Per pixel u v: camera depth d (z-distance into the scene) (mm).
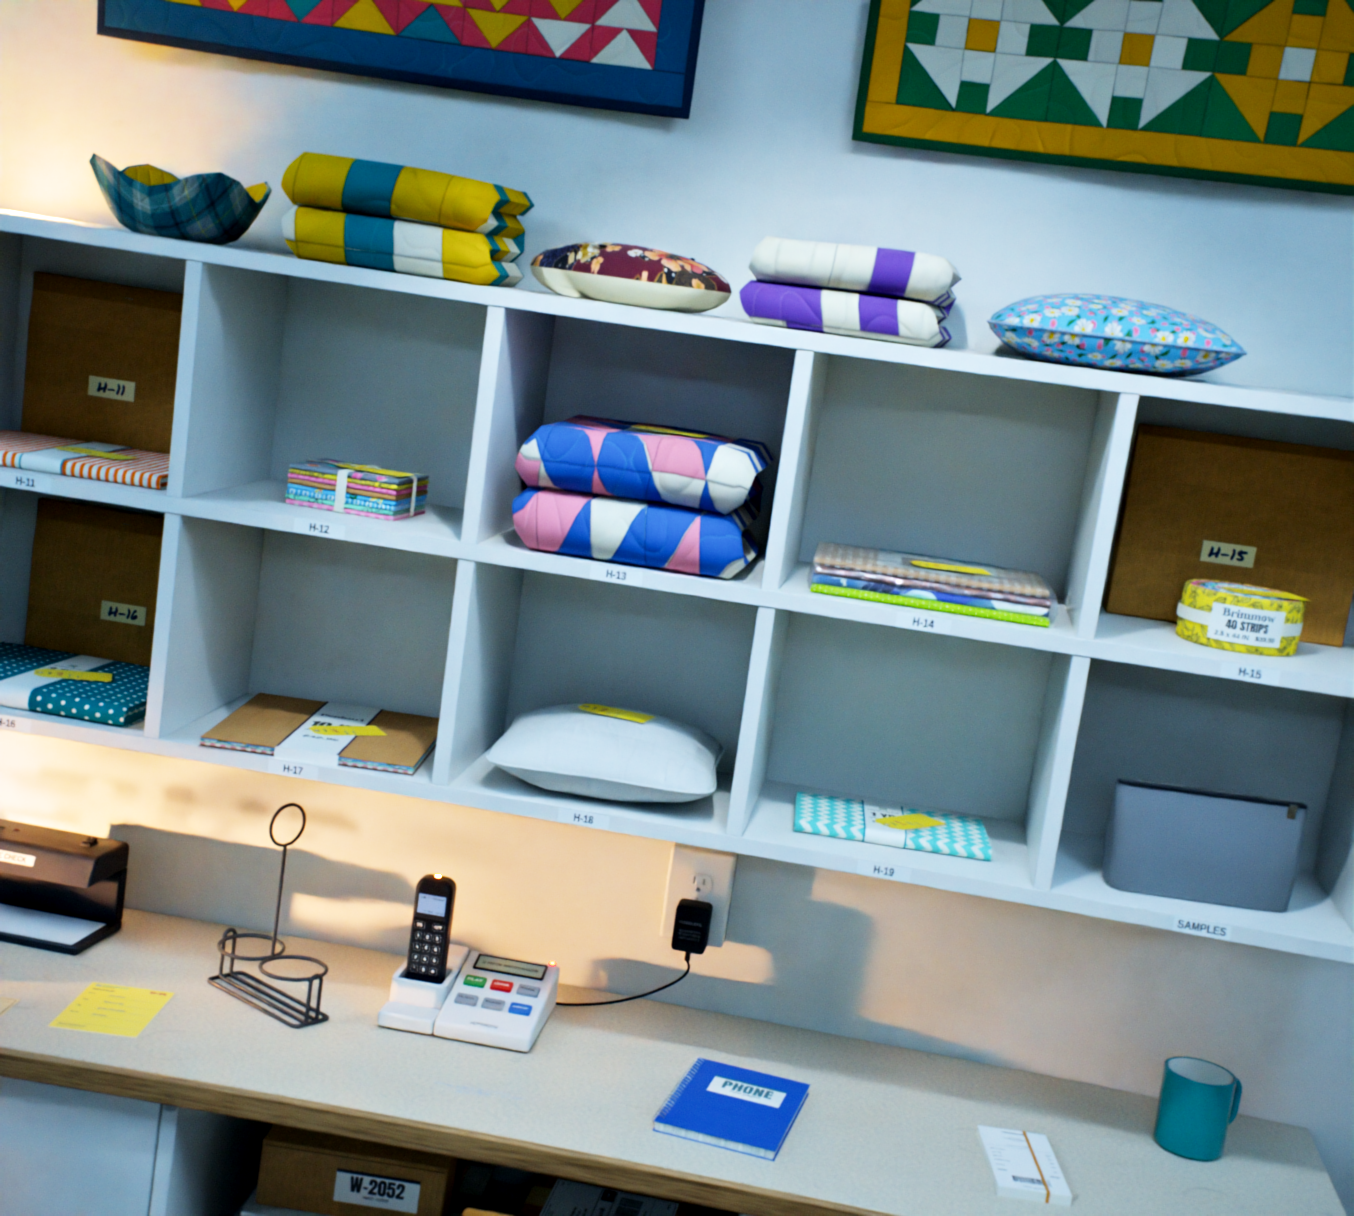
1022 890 2168
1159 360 2080
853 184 2372
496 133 2424
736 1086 2295
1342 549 2293
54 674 2412
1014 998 2496
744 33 2364
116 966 2441
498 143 2425
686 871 2491
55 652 2539
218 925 2622
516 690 2516
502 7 2378
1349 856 2244
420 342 2465
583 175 2416
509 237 2363
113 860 2508
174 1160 2193
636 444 2161
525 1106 2193
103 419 2503
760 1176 2103
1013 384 2369
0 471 2263
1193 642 2196
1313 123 2260
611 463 2157
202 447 2277
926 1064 2477
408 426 2483
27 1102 2200
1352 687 2085
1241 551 2307
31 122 2505
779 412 2414
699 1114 2206
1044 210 2345
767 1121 2213
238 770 2600
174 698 2315
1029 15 2296
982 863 2239
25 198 2522
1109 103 2288
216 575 2386
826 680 2456
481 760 2386
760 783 2394
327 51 2412
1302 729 2383
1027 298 2187
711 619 2465
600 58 2366
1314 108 2258
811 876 2510
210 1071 2180
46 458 2282
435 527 2288
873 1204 2078
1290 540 2300
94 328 2488
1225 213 2318
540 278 2227
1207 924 2144
